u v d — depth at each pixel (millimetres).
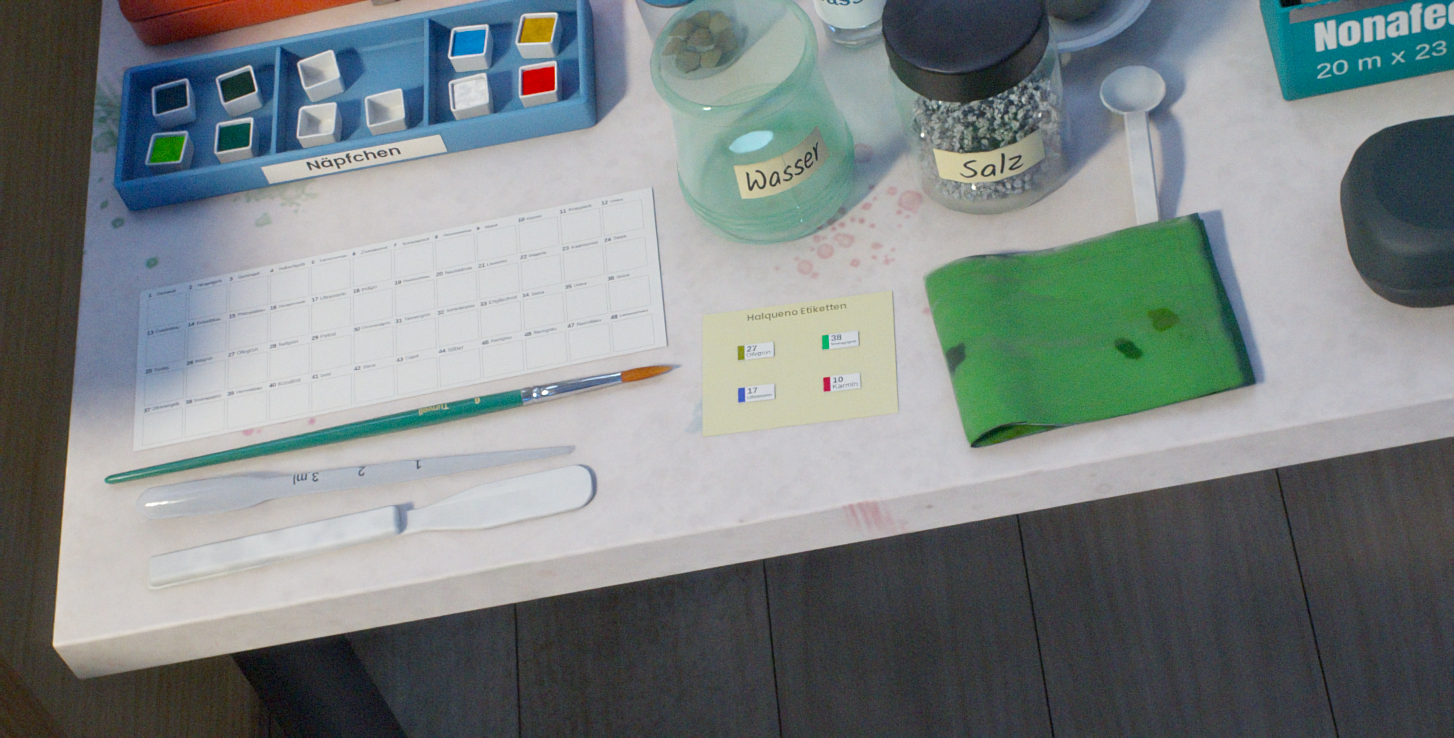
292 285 1058
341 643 1092
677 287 1022
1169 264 975
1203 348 952
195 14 1133
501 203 1062
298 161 1078
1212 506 1790
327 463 1008
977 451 956
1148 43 1044
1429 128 948
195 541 1000
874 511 959
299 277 1060
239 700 1626
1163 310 965
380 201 1075
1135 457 945
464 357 1022
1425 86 1007
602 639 1824
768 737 1759
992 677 1751
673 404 992
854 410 975
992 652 1761
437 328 1033
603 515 971
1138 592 1765
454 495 986
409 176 1079
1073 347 965
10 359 1373
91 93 1563
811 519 960
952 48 958
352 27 1108
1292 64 999
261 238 1076
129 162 1100
